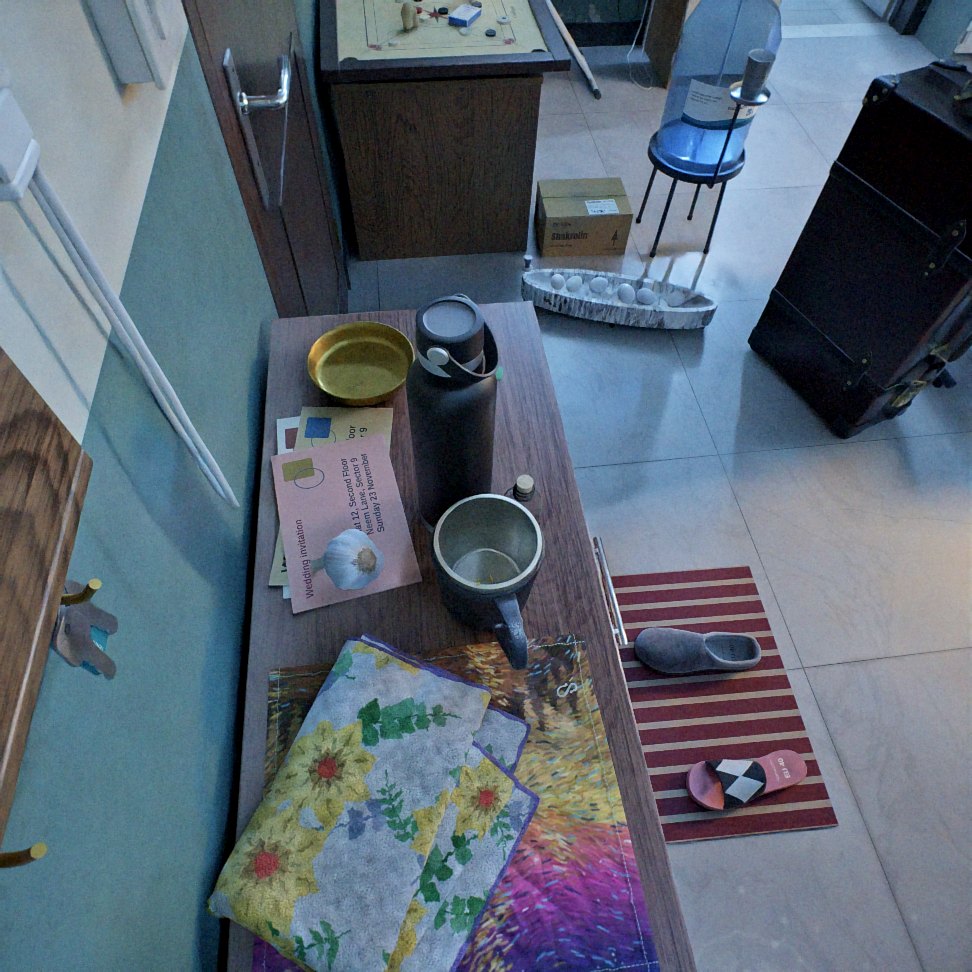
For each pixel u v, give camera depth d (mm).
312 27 1834
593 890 509
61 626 279
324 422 753
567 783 550
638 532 1677
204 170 666
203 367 604
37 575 224
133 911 383
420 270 2215
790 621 1554
